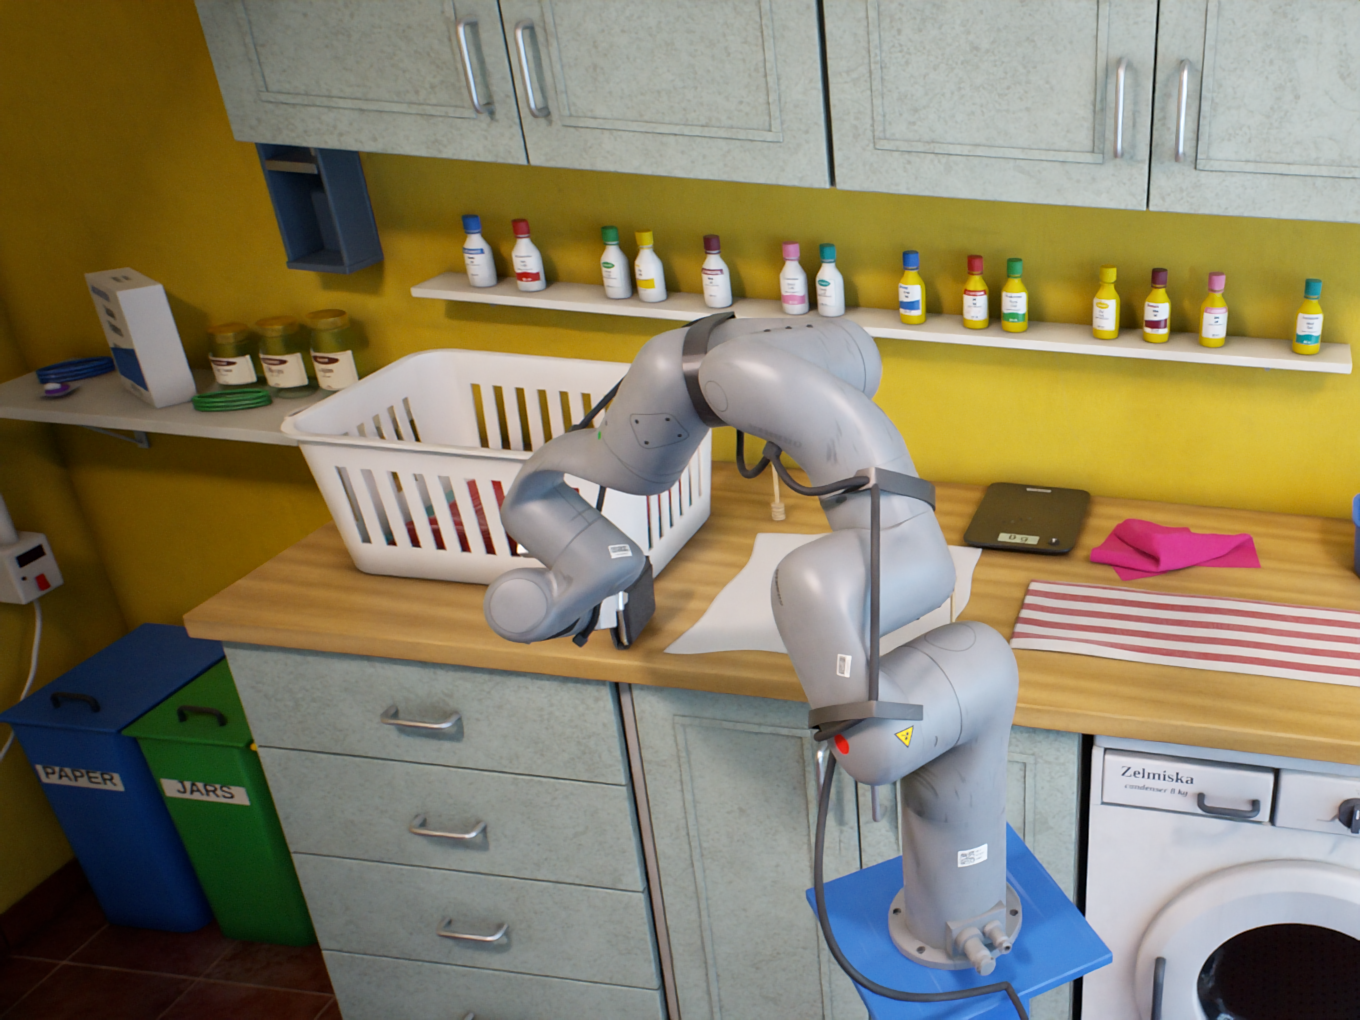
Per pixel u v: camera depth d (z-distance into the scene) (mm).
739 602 1788
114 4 2005
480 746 1781
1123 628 1751
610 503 1708
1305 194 1548
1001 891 1182
